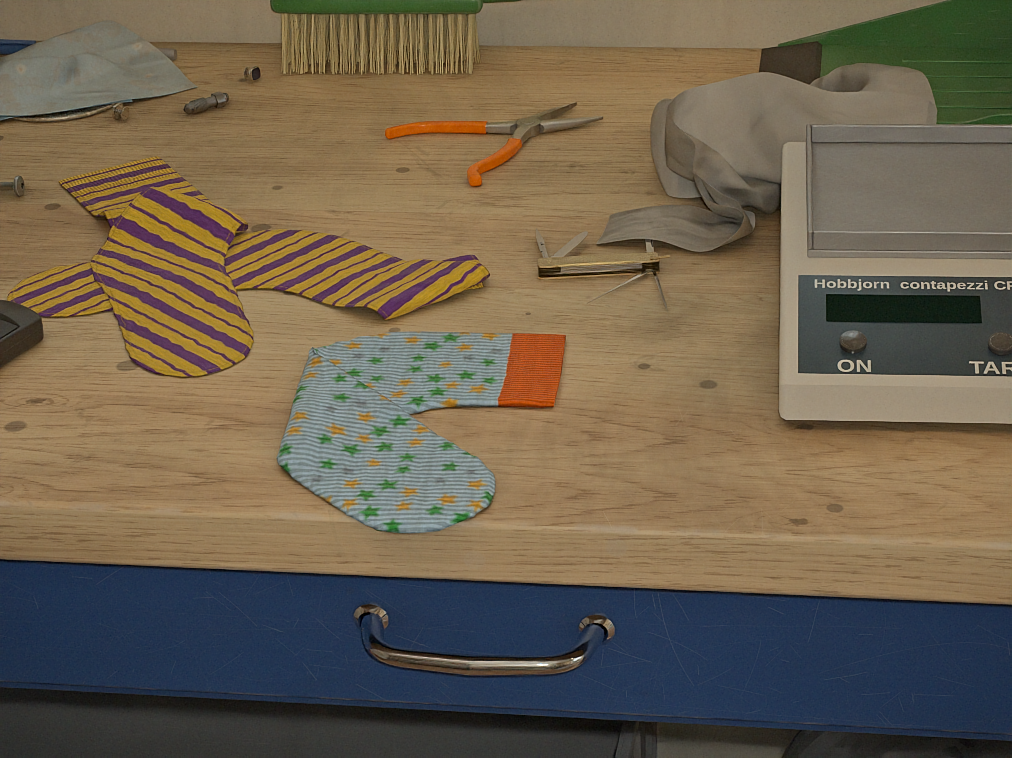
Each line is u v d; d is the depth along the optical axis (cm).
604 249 150.4
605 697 133.2
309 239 153.1
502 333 139.8
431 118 171.2
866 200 140.2
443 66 180.3
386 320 142.9
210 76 180.6
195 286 147.2
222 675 136.4
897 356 128.3
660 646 131.0
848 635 128.8
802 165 146.4
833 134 147.7
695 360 136.7
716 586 121.9
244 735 199.8
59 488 127.0
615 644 131.4
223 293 146.5
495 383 134.4
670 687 132.2
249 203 159.2
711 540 120.6
